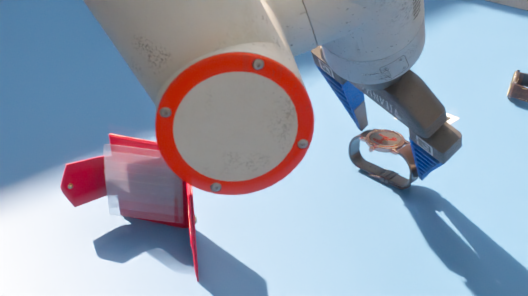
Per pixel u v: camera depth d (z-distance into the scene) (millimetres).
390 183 734
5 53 1037
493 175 754
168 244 653
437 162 620
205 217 689
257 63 333
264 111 346
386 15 456
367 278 612
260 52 337
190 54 333
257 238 660
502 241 658
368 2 439
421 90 569
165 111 340
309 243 654
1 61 1013
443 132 592
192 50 332
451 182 742
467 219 687
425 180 746
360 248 648
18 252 646
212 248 648
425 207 703
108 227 677
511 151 797
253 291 598
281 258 635
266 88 340
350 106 701
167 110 339
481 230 672
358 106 710
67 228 676
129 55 345
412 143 629
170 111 339
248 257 637
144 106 894
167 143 348
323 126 848
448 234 666
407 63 521
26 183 743
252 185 367
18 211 700
